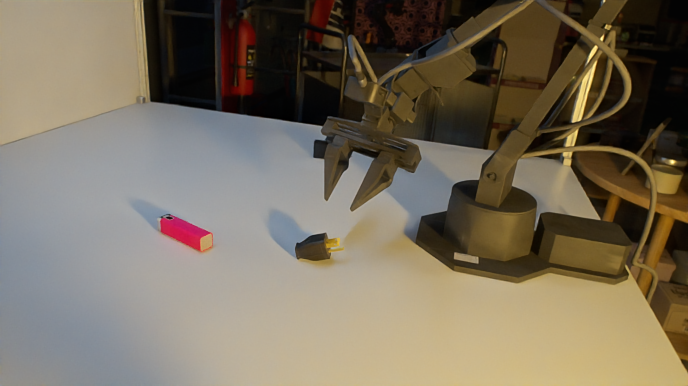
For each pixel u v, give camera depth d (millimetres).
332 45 3206
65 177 876
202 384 458
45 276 596
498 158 662
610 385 498
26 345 487
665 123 1513
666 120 1548
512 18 3377
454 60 691
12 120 1017
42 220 724
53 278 593
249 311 564
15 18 985
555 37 3378
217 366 481
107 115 1262
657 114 4590
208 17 2252
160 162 981
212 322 541
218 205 818
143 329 522
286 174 974
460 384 483
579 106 1137
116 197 816
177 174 930
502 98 3613
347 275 650
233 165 997
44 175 877
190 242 680
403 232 779
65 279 593
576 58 609
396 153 681
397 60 2916
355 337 536
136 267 629
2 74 977
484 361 517
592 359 533
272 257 678
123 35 1301
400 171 1041
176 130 1188
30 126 1062
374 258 697
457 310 597
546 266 694
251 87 2213
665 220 1482
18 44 1001
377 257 700
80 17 1148
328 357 504
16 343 488
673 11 6036
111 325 524
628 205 3435
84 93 1200
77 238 684
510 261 700
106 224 728
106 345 495
